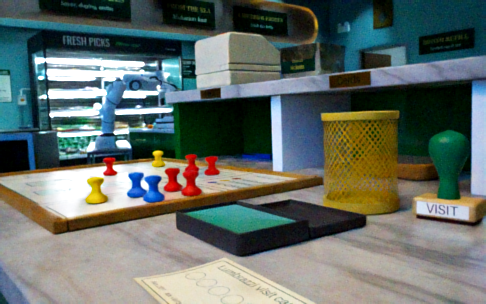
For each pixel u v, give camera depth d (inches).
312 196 19.28
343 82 22.30
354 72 21.81
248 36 34.02
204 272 10.45
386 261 10.83
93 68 248.42
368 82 21.16
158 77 182.09
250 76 34.32
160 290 9.37
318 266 10.65
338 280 9.74
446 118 25.80
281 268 10.61
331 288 9.32
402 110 27.97
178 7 284.36
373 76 20.97
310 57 28.50
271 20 332.23
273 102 27.42
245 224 12.67
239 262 11.14
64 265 11.40
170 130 157.91
